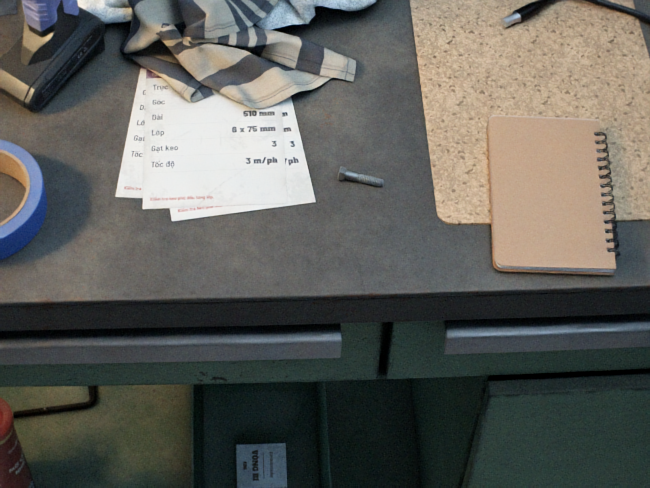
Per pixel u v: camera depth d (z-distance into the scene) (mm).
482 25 1110
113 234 977
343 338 1046
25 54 1035
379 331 1040
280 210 993
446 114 1050
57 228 979
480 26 1109
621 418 1149
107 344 979
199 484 1527
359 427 1637
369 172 1016
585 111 1056
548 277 962
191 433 1627
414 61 1086
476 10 1120
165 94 1057
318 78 1070
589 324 998
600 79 1077
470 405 1191
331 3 1085
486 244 979
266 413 1641
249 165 1016
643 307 982
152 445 1615
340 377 1092
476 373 1097
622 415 1144
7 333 982
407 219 990
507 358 1081
